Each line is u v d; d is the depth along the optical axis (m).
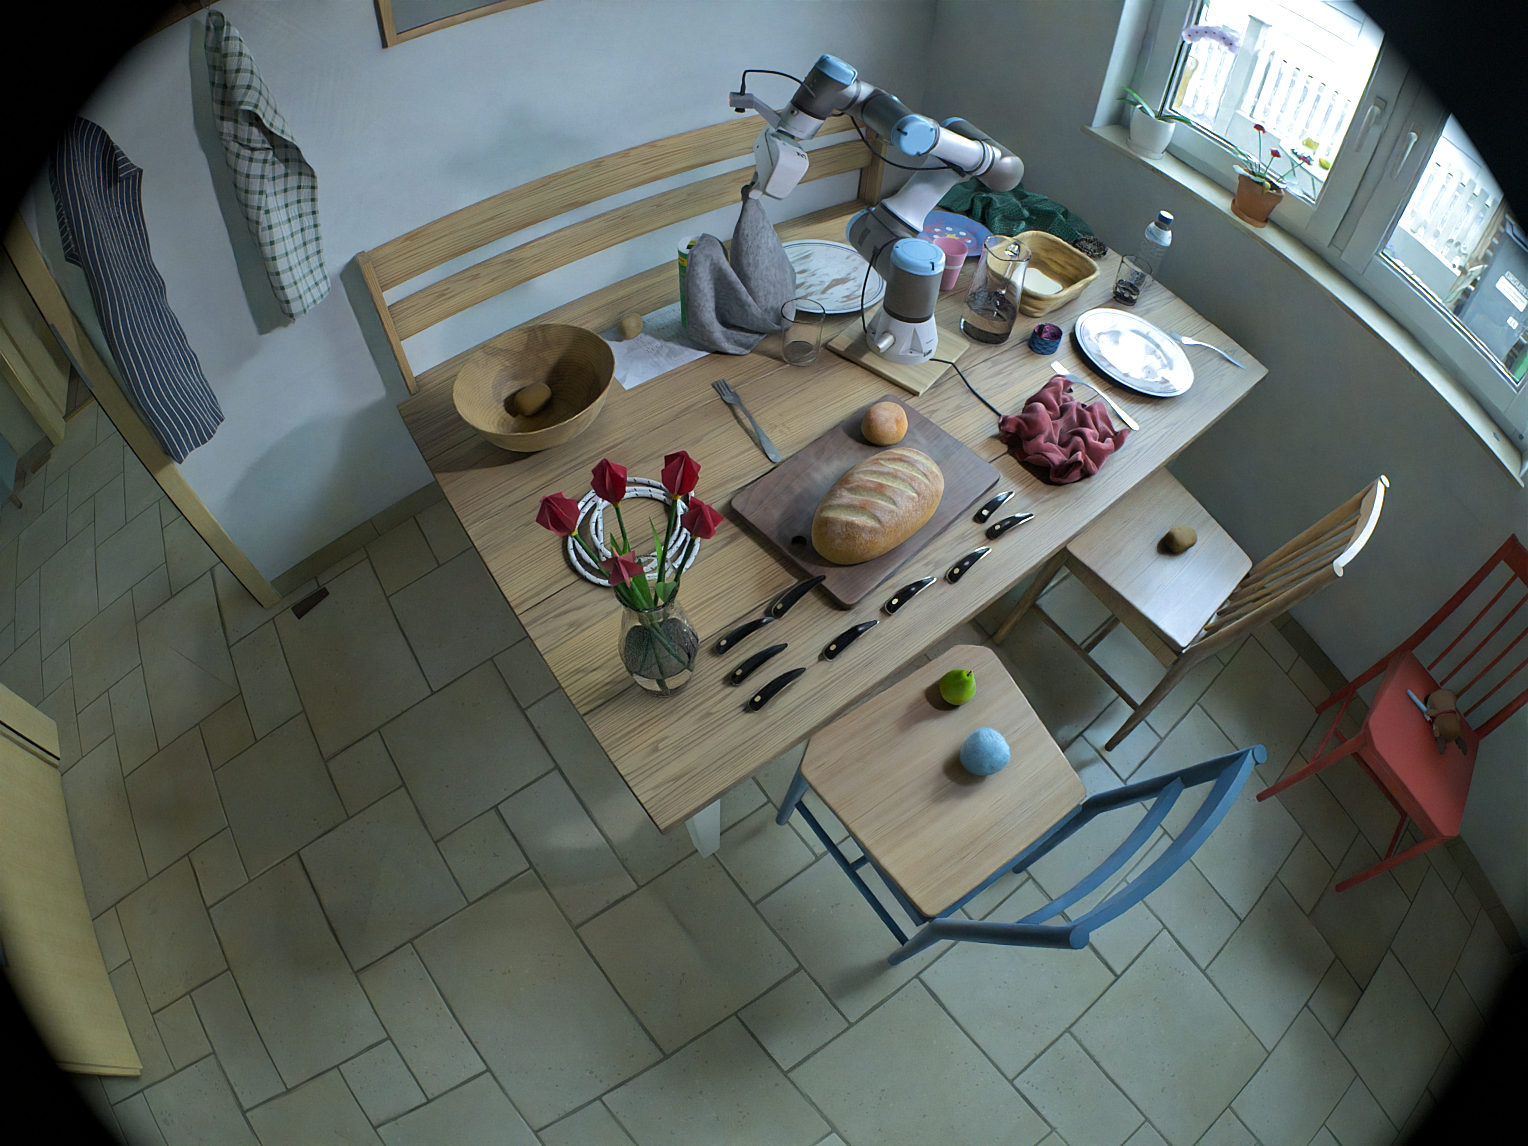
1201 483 1.916
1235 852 1.550
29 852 1.145
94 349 0.978
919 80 1.845
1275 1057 1.257
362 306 1.420
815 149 1.839
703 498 1.102
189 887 1.398
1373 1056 1.205
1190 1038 1.314
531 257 1.579
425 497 1.976
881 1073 1.316
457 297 1.531
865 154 1.935
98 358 0.996
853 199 2.130
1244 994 1.357
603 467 0.687
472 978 1.383
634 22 1.257
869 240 1.171
